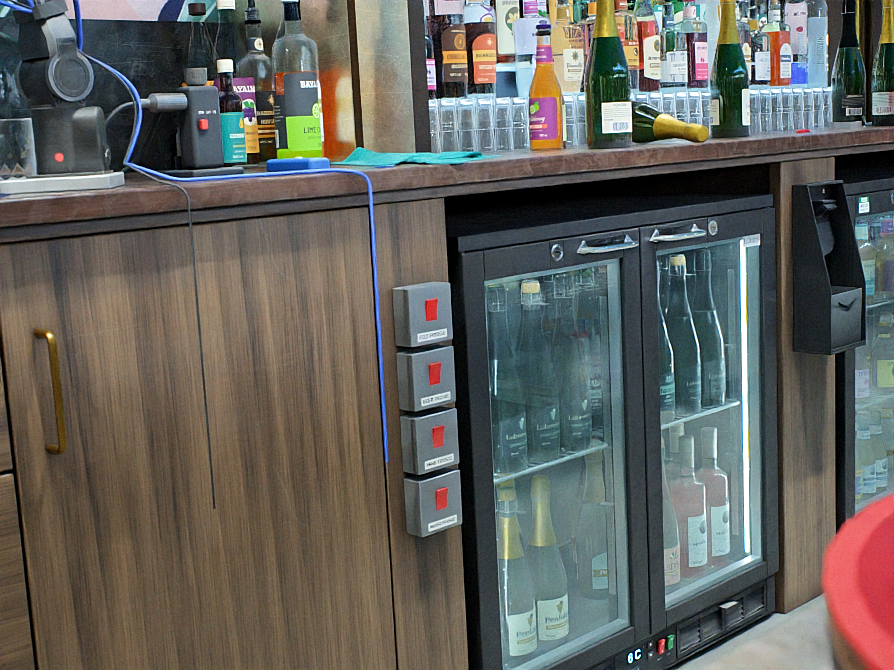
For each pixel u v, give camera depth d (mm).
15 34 2226
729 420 2716
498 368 2110
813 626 435
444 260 1960
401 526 1942
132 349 1596
